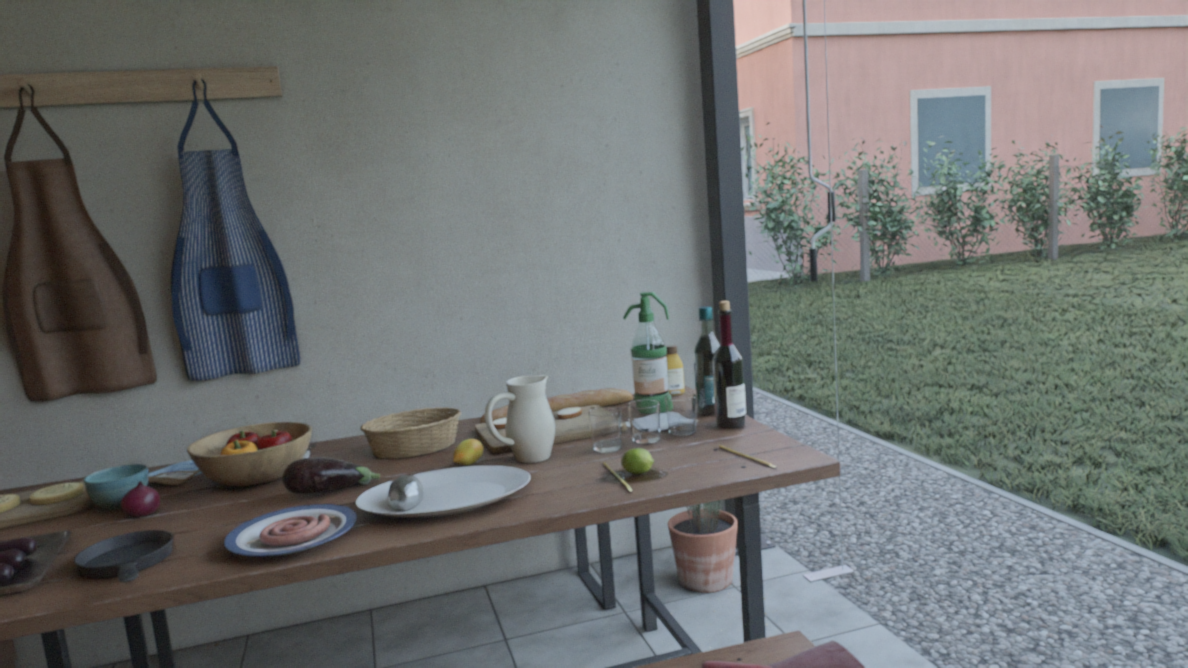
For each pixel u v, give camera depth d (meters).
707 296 3.069
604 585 2.702
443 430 2.075
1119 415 4.272
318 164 2.613
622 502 1.631
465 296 2.806
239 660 2.589
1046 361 5.489
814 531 3.197
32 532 1.731
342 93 2.605
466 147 2.740
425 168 2.710
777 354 6.385
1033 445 3.905
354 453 2.117
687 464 1.825
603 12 2.812
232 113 2.522
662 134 2.932
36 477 2.500
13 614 1.354
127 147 2.452
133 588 1.416
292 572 1.459
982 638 2.381
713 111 2.824
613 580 2.710
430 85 2.679
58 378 2.458
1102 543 2.900
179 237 2.457
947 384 5.215
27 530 1.745
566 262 2.893
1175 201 11.727
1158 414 4.157
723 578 2.773
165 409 2.580
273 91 2.528
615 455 1.929
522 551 2.992
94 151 2.428
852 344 6.559
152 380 2.549
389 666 2.488
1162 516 2.982
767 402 5.129
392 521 1.628
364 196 2.667
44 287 2.398
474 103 2.728
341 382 2.725
